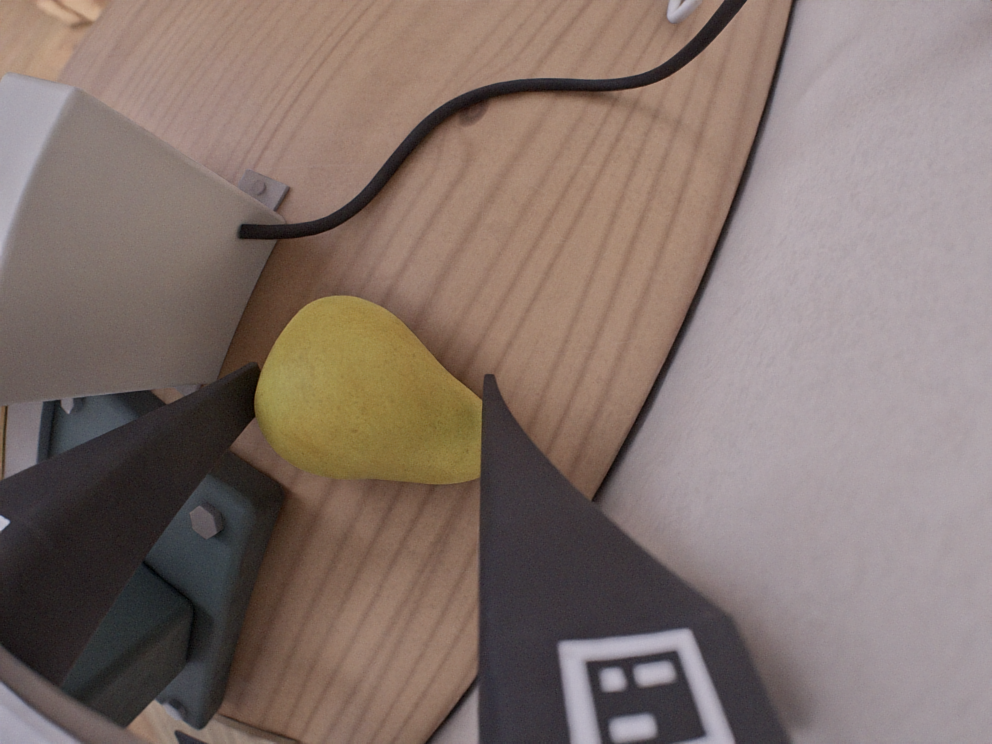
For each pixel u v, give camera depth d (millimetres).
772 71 170
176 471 87
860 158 88
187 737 170
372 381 116
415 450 129
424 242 173
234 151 170
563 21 169
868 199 82
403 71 169
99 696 72
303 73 169
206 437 102
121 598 114
